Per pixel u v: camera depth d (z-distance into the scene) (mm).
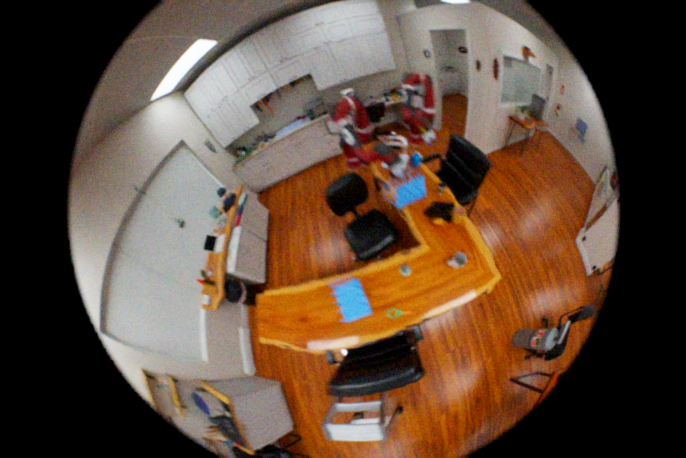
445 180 1458
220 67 1373
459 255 774
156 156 1005
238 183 2814
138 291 461
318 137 2739
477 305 1052
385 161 921
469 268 755
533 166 1445
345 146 1338
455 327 1030
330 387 462
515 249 1125
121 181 463
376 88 2692
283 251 2257
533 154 1534
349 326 813
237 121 2241
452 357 844
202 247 1626
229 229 1842
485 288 638
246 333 1501
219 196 2176
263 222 2493
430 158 1469
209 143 2141
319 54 1755
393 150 1591
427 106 1044
